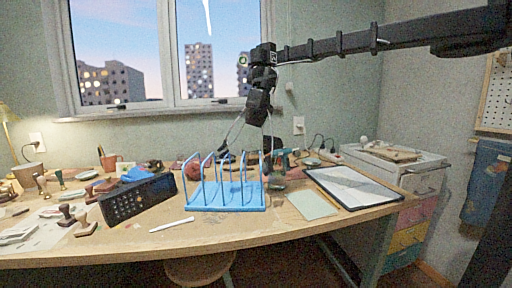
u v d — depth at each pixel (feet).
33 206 1.528
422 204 2.325
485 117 1.948
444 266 2.506
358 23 3.300
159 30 2.875
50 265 0.974
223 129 3.239
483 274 0.719
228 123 3.233
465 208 2.061
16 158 2.528
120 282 2.769
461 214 2.117
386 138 3.734
